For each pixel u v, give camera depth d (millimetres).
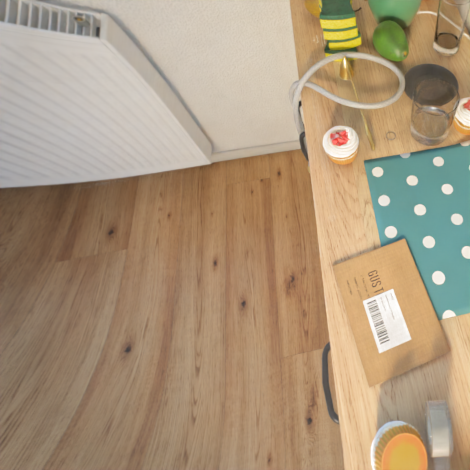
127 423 1111
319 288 1308
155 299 1266
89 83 983
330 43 703
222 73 1167
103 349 1196
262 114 1374
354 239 558
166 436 1093
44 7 915
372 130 661
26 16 900
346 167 621
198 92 1212
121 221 1400
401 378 469
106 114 1075
